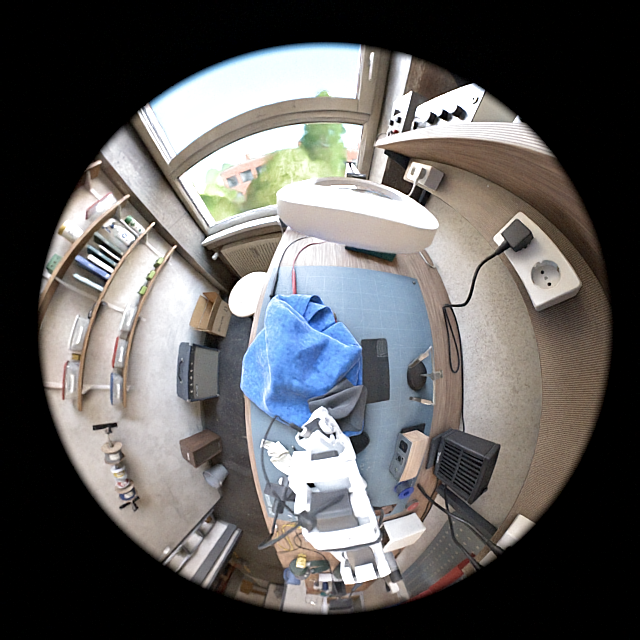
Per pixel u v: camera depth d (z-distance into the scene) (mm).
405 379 256
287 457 194
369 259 370
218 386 996
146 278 287
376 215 51
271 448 196
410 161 137
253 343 255
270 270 352
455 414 210
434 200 252
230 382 1046
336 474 55
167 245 404
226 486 509
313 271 345
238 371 1088
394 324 299
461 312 290
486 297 177
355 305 313
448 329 299
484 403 141
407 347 280
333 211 54
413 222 52
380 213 51
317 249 380
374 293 325
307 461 73
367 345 282
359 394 206
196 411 780
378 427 222
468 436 112
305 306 284
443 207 228
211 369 952
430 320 307
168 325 598
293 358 205
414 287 338
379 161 245
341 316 303
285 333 212
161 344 514
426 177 112
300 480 52
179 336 735
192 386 657
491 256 64
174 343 668
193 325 896
